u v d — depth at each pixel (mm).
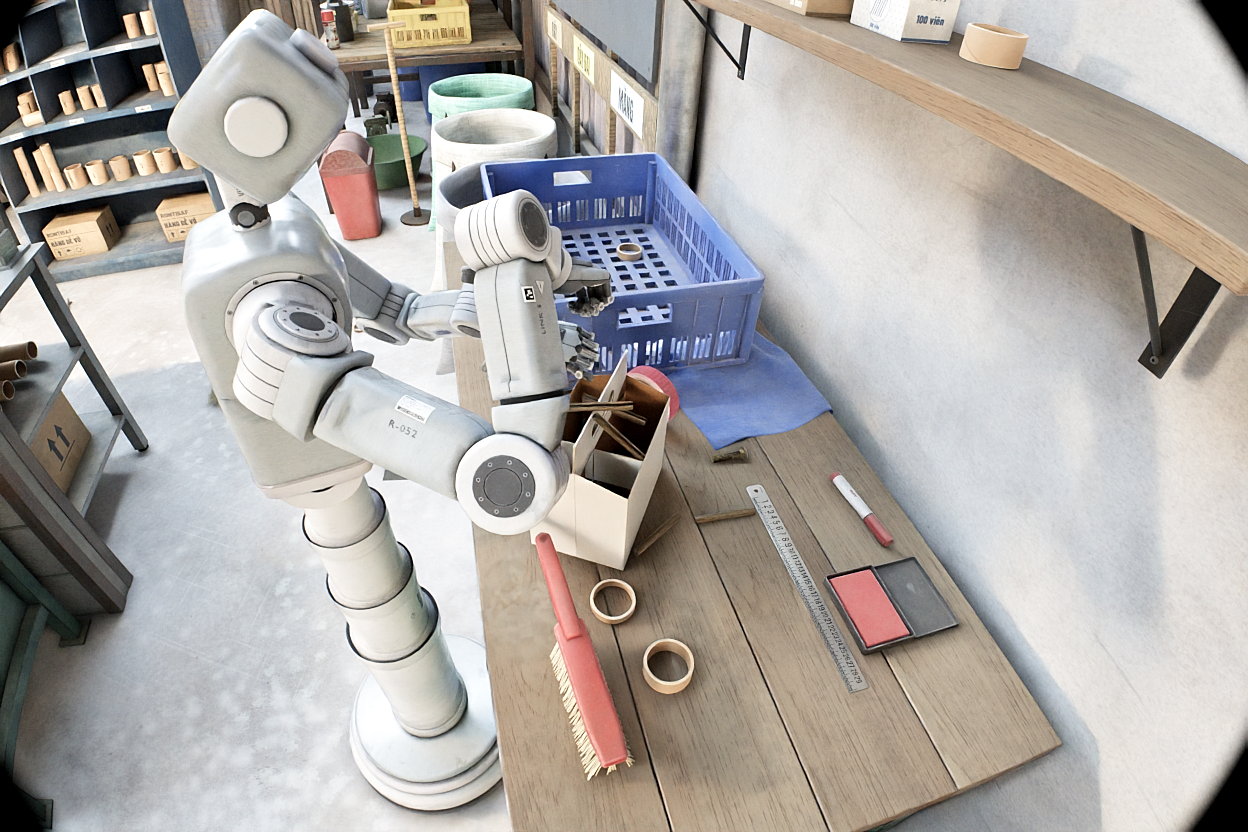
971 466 831
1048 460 701
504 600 773
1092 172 335
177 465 1987
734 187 1422
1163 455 556
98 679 1423
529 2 2966
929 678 706
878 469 1048
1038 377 700
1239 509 482
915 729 661
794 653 731
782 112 1163
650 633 746
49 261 2820
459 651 1404
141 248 2927
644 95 1648
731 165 1419
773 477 942
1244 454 473
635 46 1659
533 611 763
